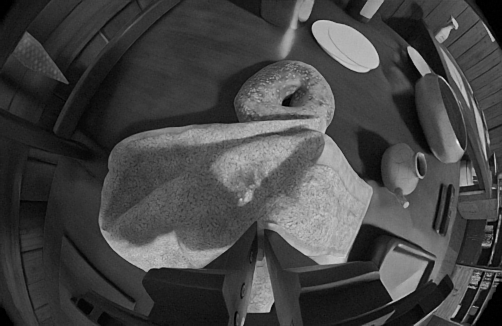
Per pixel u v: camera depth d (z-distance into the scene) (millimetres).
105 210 101
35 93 81
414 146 177
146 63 171
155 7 110
